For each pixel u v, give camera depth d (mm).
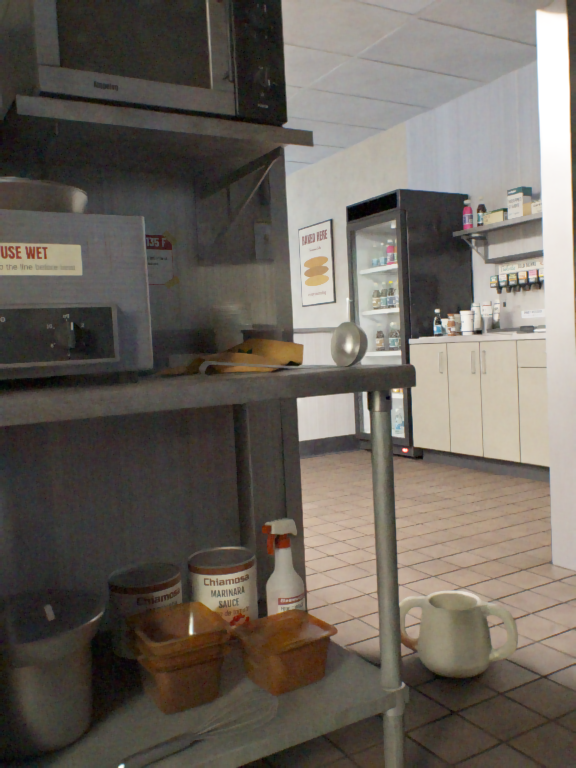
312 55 4602
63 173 1691
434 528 3401
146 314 1120
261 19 1456
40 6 1260
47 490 1693
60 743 1215
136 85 1350
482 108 5351
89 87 1306
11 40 1443
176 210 1835
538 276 4630
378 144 6446
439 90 5379
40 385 1234
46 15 1265
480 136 5389
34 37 1266
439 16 4134
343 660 1503
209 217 1878
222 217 1901
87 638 1240
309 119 5916
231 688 1405
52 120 1359
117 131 1447
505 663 1974
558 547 2751
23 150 1545
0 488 1640
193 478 1880
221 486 1921
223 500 1925
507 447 4464
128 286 1104
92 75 1308
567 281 2625
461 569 2785
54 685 1202
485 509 3725
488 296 5441
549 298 2700
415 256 5251
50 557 1701
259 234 1952
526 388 4298
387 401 1329
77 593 1377
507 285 4850
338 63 4756
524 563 2818
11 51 1452
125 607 1519
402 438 5336
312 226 7455
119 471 1779
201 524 1895
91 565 1751
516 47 4641
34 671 1183
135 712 1331
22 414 975
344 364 1372
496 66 4954
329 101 5498
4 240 1012
